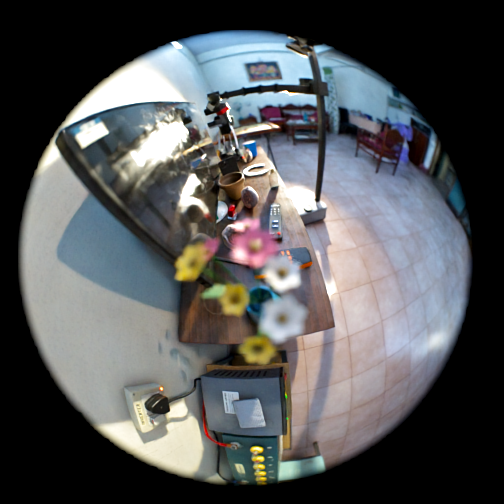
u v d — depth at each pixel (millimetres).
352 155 1580
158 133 166
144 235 158
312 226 1078
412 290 546
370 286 724
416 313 448
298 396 527
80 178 56
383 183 1124
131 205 130
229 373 360
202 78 1020
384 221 899
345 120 1879
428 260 537
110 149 77
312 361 629
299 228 447
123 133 87
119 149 92
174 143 228
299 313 93
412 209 821
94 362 94
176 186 241
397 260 709
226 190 540
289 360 672
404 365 306
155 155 170
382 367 411
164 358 284
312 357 643
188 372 348
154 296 331
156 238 177
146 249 334
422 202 782
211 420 228
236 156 522
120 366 148
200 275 294
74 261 118
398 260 705
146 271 322
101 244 189
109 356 135
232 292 147
